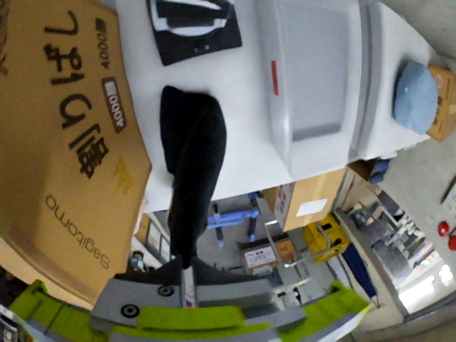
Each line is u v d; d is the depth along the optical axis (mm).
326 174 730
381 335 810
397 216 2939
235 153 371
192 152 192
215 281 77
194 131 220
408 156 926
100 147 155
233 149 364
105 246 129
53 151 80
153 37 206
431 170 683
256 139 362
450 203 458
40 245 50
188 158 188
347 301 58
